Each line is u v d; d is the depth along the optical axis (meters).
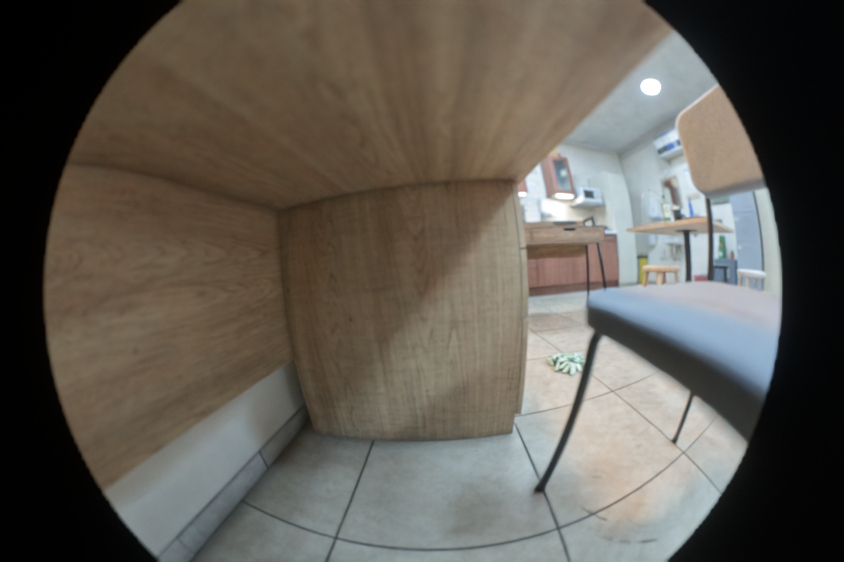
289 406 0.637
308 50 0.111
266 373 0.485
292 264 0.588
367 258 0.565
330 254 0.573
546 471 0.333
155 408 0.162
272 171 0.339
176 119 0.107
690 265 0.755
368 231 0.557
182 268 0.269
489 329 0.553
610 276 2.665
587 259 1.870
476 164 0.425
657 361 0.108
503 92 0.194
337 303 0.585
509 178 0.501
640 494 0.171
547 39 0.092
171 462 0.169
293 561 0.173
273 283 0.557
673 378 0.083
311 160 0.339
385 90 0.195
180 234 0.260
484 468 0.462
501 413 0.574
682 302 0.139
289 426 0.601
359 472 0.482
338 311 0.587
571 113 0.205
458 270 0.546
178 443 0.210
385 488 0.427
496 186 0.514
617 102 1.491
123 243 0.134
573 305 2.129
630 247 2.615
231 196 0.385
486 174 0.481
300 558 0.187
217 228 0.356
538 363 1.018
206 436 0.293
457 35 0.112
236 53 0.077
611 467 0.305
